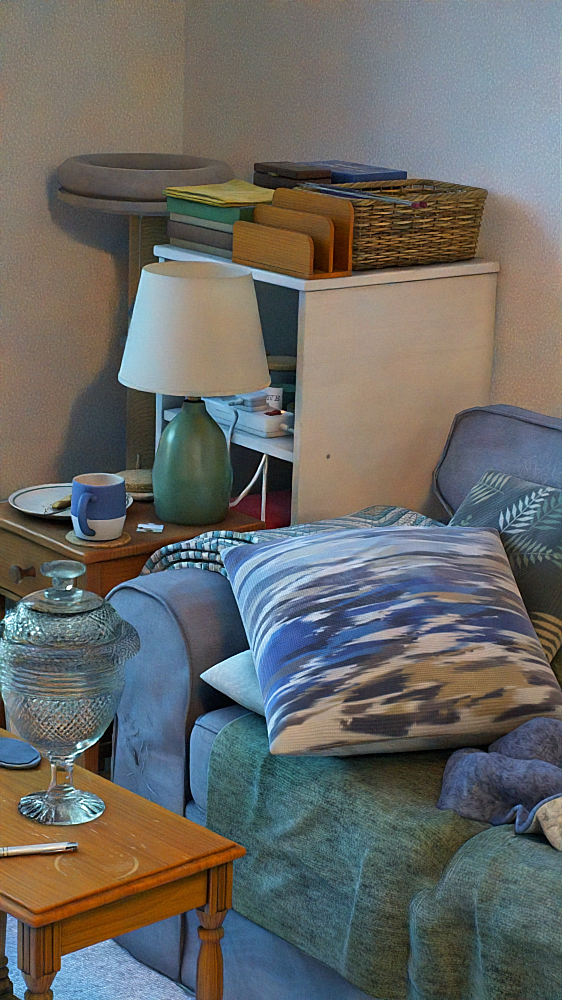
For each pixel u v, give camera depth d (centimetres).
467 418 346.6
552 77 359.0
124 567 338.4
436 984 272.0
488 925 262.4
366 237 354.8
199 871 256.8
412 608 286.9
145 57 430.4
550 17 357.5
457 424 347.5
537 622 304.3
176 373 336.5
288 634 285.9
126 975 329.6
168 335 336.6
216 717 310.0
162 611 316.2
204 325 336.0
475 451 341.5
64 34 417.8
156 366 337.7
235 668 305.9
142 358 339.3
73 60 420.3
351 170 381.0
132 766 326.3
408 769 287.7
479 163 375.0
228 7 423.0
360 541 298.9
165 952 327.5
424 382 367.7
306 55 406.8
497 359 378.1
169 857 256.5
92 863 254.2
